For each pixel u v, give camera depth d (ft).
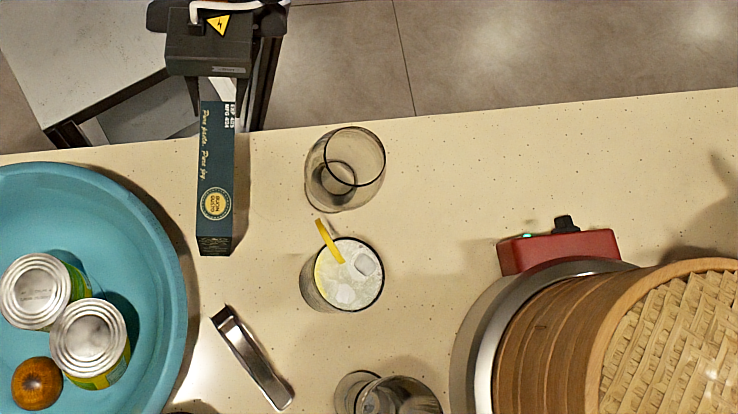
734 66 6.280
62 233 2.775
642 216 2.884
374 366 2.652
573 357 1.888
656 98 3.074
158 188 2.875
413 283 2.765
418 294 2.750
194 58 1.763
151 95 5.180
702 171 2.960
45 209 2.716
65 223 2.764
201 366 2.636
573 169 2.949
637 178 2.942
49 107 3.103
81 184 2.466
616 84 6.188
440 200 2.887
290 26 6.310
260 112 4.953
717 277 1.886
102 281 2.731
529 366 2.134
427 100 6.088
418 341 2.688
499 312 2.461
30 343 2.640
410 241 2.824
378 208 2.868
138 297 2.689
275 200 2.869
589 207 2.892
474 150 2.968
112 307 2.384
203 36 1.789
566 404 1.859
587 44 6.321
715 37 6.380
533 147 2.979
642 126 3.026
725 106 3.069
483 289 2.764
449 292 2.756
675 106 3.063
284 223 2.837
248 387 2.614
